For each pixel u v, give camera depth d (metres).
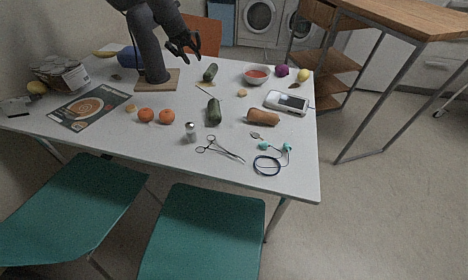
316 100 2.010
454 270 1.079
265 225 1.222
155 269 0.679
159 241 0.742
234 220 0.802
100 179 0.918
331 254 1.120
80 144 0.706
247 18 2.700
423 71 1.993
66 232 0.759
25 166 0.982
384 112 1.999
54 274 1.033
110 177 0.925
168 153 0.685
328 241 1.167
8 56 0.838
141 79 0.972
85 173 0.938
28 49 0.900
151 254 0.711
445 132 1.817
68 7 1.029
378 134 1.783
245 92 0.909
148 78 0.953
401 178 1.472
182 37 0.654
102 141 0.716
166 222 0.790
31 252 0.630
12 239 0.667
